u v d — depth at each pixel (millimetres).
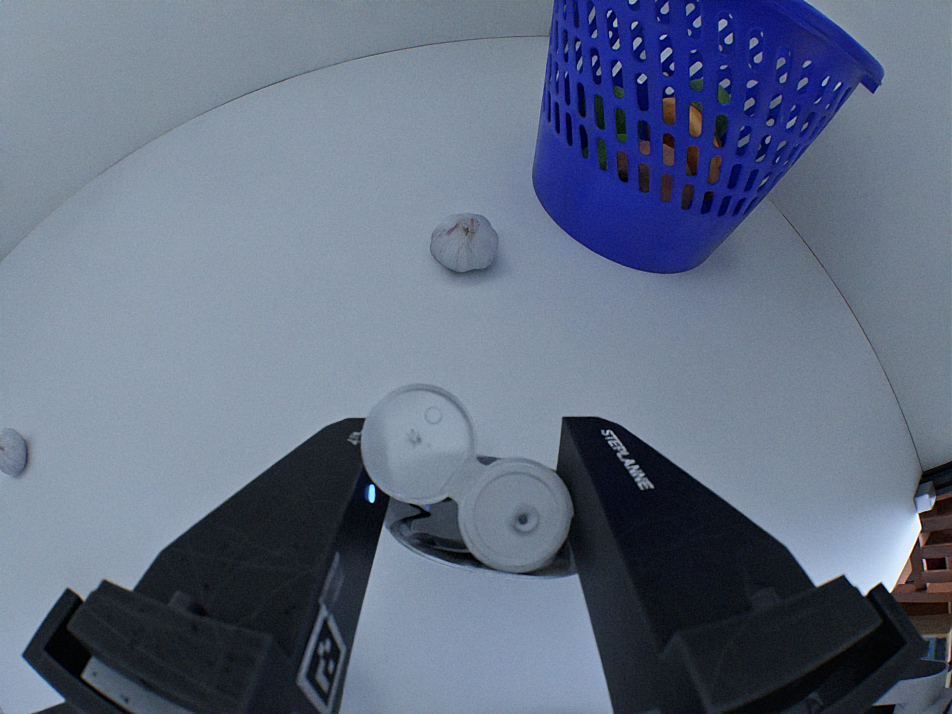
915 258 227
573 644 205
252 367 264
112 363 253
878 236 269
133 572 190
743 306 321
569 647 205
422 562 223
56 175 297
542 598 218
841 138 259
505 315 294
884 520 238
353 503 74
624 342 293
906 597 398
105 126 308
